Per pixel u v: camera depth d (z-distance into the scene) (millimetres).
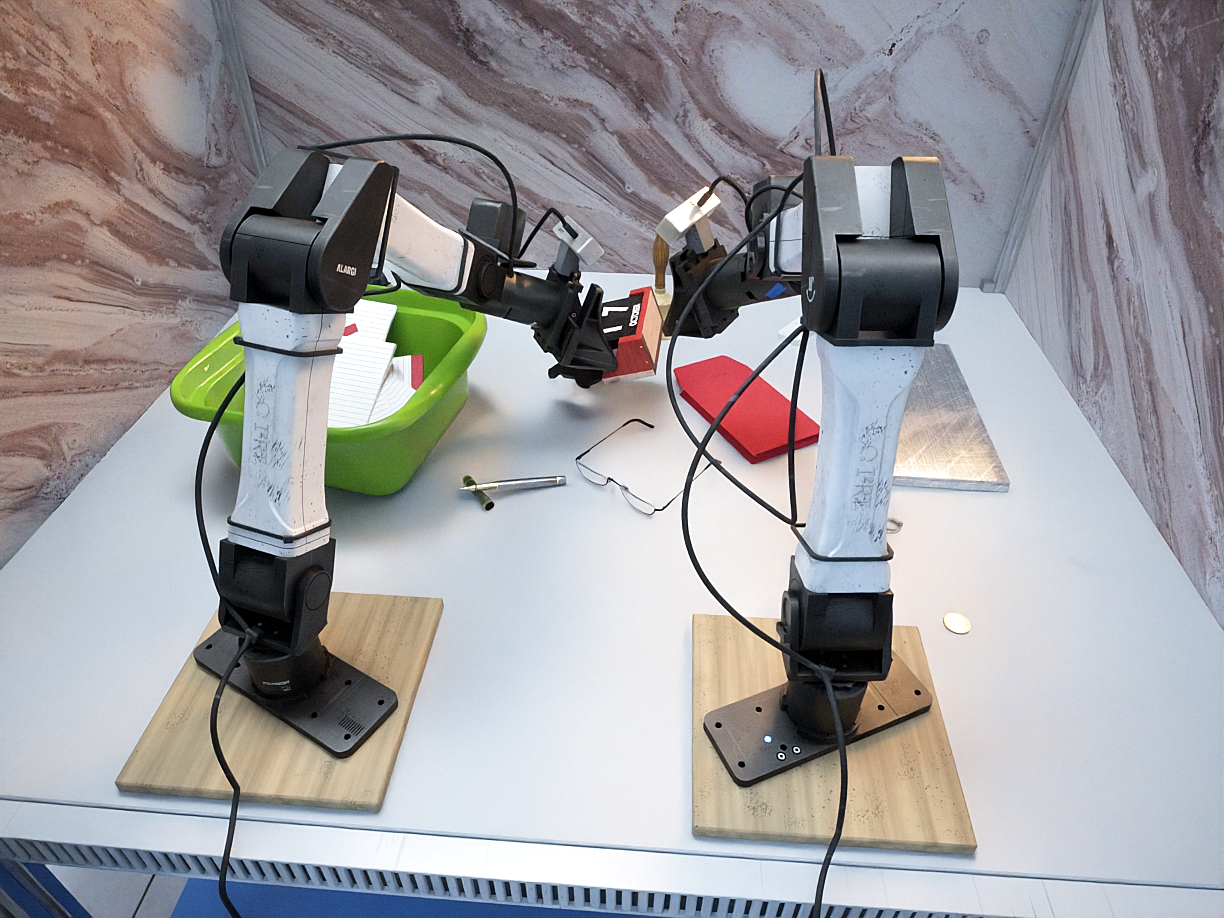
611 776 685
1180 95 925
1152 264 966
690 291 922
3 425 858
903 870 627
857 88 1226
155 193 1093
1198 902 609
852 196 548
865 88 1225
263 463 632
